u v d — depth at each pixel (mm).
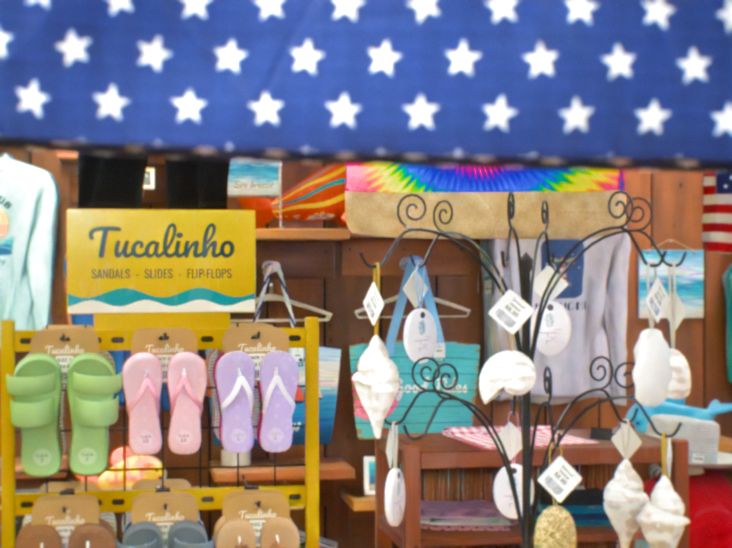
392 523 1875
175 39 668
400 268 5183
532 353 1818
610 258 5094
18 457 4951
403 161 730
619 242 5103
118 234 2782
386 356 1751
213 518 5097
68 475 5011
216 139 667
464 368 5034
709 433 3720
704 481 3703
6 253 4756
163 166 5038
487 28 655
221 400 2687
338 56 662
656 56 660
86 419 2598
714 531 3589
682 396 1854
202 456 5089
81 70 660
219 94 666
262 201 4986
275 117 663
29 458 2636
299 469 4860
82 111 662
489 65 656
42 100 661
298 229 4841
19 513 2752
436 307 5235
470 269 5249
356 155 720
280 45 663
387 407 1746
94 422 2598
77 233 2769
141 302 2791
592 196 2609
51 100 661
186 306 2805
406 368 4994
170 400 2673
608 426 5342
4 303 4760
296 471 4844
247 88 665
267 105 663
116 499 2783
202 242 2810
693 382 5397
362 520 5166
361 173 2722
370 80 661
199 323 2811
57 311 5001
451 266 5215
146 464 4861
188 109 665
